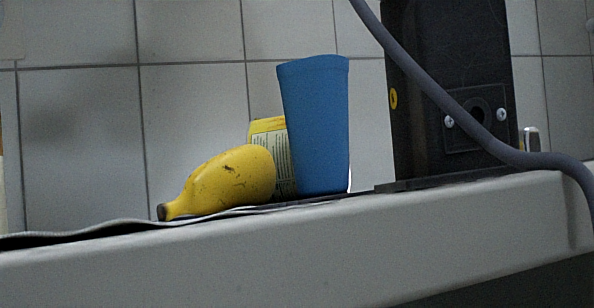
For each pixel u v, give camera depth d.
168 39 0.936
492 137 0.358
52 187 0.846
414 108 0.404
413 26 0.391
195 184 0.585
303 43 1.042
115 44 0.899
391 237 0.251
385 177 1.099
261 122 0.826
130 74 0.906
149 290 0.205
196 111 0.949
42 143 0.843
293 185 0.806
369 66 1.100
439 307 0.742
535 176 0.293
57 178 0.849
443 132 0.380
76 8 0.876
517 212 0.284
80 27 0.877
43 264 0.191
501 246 0.278
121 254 0.202
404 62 0.359
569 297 0.605
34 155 0.837
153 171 0.912
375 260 0.246
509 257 0.280
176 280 0.210
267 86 1.006
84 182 0.866
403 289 0.252
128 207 0.892
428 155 0.384
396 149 0.429
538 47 1.305
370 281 0.245
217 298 0.216
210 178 0.588
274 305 0.225
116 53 0.899
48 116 0.849
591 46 1.389
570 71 1.348
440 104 0.358
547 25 1.323
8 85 0.828
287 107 0.714
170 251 0.209
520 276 0.650
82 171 0.866
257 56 1.002
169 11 0.939
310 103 0.701
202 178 0.587
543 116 1.297
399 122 0.424
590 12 1.397
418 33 0.386
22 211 0.825
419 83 0.359
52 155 0.848
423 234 0.258
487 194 0.276
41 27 0.852
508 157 0.342
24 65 0.839
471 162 0.382
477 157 0.382
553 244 0.294
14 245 0.326
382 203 0.251
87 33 0.881
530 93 1.283
